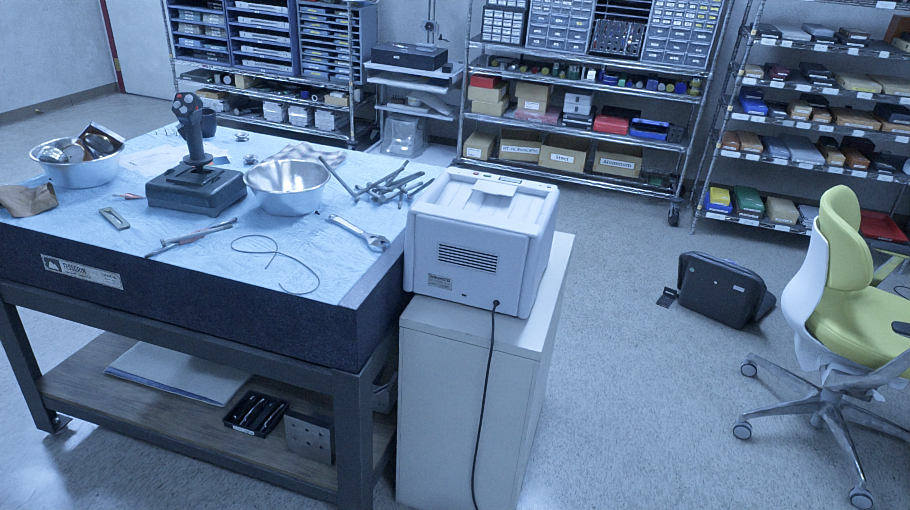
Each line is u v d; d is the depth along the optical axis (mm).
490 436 1631
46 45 4769
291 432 1734
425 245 1520
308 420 1692
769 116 3310
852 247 1776
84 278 1573
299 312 1390
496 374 1519
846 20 3584
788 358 2695
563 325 2799
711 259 2732
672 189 3878
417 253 1539
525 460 1876
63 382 1965
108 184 1806
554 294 1670
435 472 1774
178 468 1958
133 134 4608
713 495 2008
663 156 4291
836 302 2119
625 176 4008
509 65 3891
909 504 2033
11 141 4315
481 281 1519
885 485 2098
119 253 1485
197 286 1455
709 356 2668
